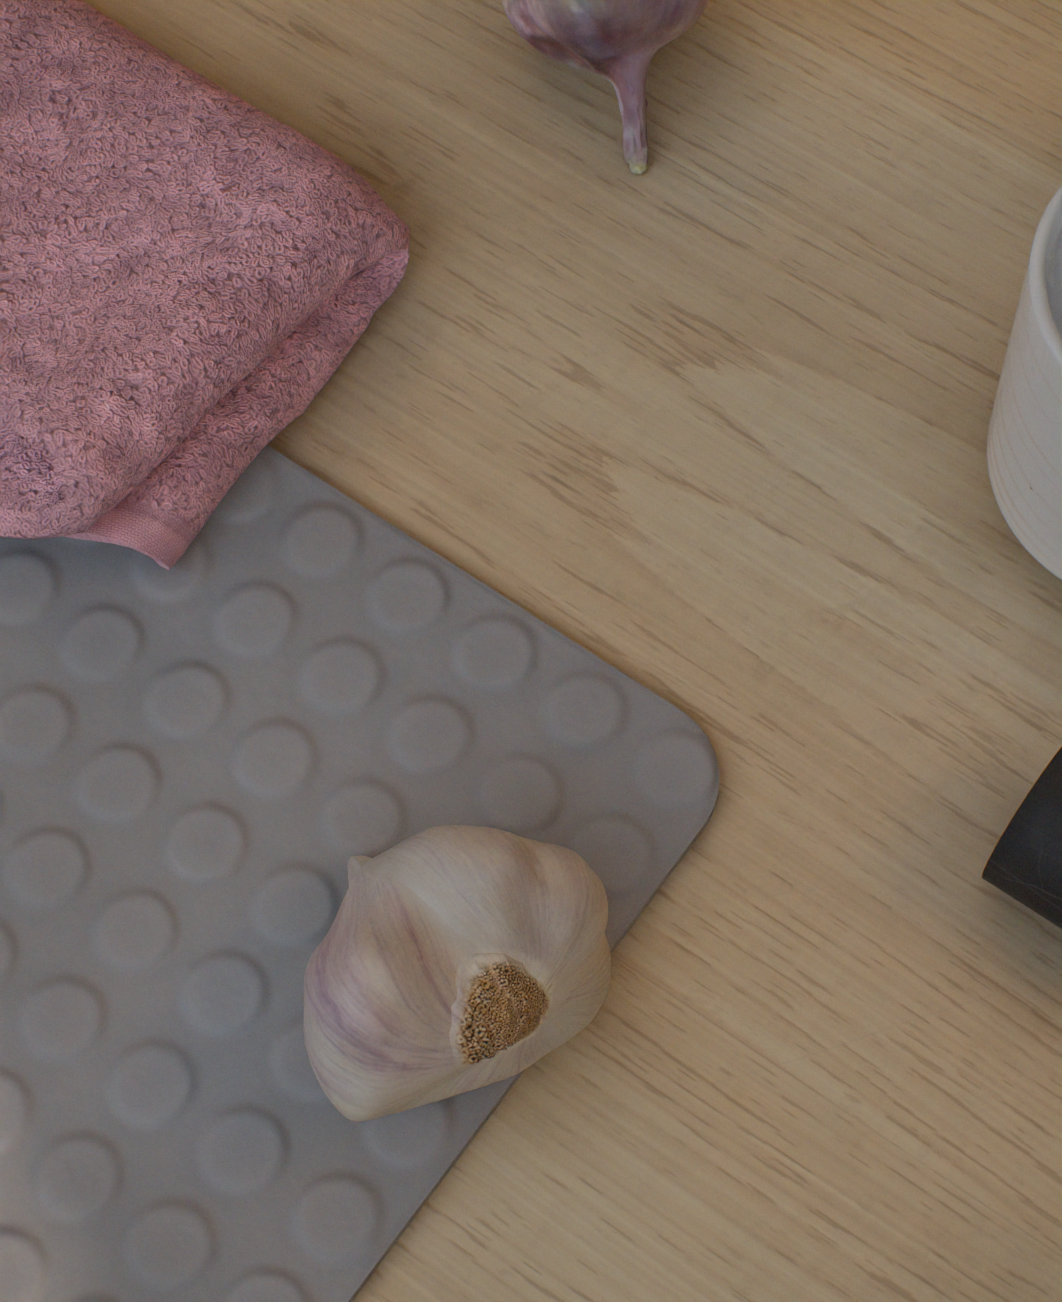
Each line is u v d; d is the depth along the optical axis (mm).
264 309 663
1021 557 672
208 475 662
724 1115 620
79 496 638
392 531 674
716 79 728
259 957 632
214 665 661
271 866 641
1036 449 624
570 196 714
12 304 667
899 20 734
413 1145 615
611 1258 608
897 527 676
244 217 674
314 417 691
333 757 651
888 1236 609
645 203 713
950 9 735
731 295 702
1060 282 641
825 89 726
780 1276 606
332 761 651
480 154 720
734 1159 616
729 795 649
